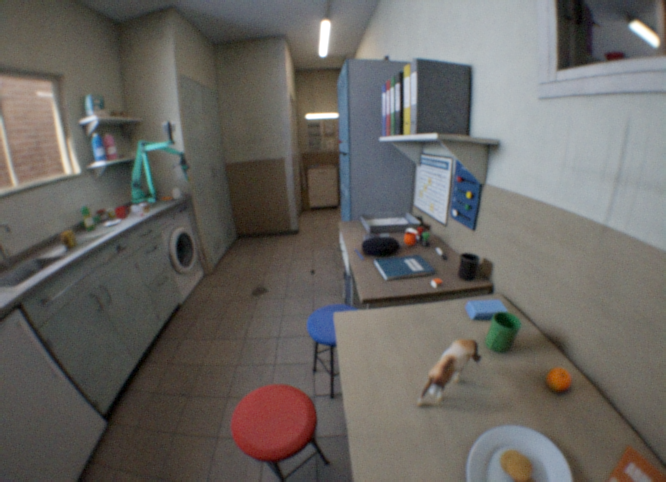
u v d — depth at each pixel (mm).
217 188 2867
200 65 2170
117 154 1756
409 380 546
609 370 401
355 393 523
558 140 535
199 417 1091
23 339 577
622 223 385
